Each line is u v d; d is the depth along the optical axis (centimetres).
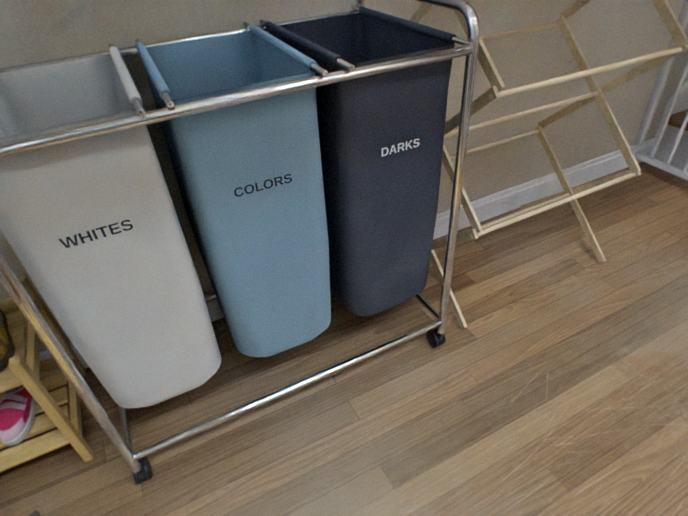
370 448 98.6
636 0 141.9
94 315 70.7
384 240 91.6
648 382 107.9
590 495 88.6
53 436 94.4
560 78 90.7
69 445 101.9
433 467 94.6
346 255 92.2
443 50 71.8
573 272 139.8
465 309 129.8
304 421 104.4
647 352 114.8
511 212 166.8
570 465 93.4
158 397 86.6
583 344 117.9
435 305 131.6
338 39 99.0
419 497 90.0
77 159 57.9
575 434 98.7
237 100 60.4
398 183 85.3
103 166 59.9
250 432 102.8
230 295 82.5
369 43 99.0
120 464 97.9
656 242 149.3
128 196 63.5
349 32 99.4
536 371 112.1
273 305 87.6
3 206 56.9
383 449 98.3
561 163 168.7
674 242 148.8
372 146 78.2
